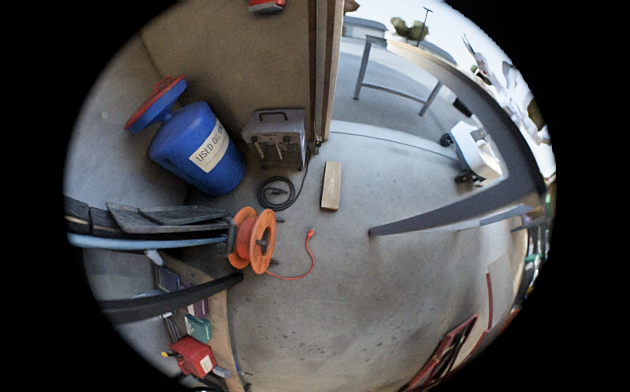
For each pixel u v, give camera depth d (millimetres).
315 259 645
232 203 759
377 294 553
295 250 664
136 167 341
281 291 578
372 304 530
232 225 349
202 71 351
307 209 744
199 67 321
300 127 535
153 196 480
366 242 670
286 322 499
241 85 490
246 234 444
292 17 170
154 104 180
